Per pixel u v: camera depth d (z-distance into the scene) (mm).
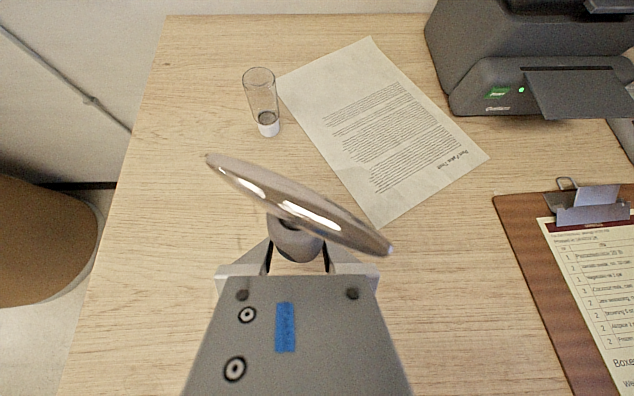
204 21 387
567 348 218
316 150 298
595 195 254
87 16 399
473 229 262
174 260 246
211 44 367
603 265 244
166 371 211
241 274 123
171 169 286
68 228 928
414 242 256
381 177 283
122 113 641
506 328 226
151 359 214
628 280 239
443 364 215
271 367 74
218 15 393
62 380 208
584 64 254
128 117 658
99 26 416
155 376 209
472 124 315
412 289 238
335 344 81
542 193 275
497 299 235
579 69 251
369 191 276
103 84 542
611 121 313
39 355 931
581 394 205
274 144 300
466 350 219
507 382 210
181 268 243
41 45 447
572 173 289
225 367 73
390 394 67
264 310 94
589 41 245
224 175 85
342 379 71
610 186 252
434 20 343
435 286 239
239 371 72
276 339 82
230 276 112
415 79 344
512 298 236
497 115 321
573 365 213
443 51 324
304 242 103
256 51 362
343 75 344
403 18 395
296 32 379
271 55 359
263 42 370
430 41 354
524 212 266
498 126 314
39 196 875
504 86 257
